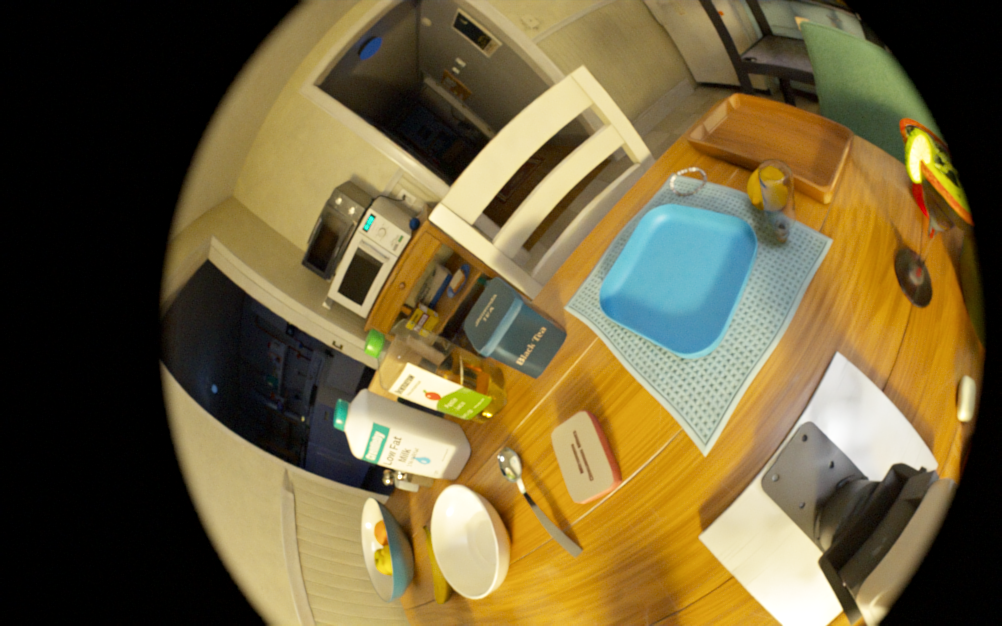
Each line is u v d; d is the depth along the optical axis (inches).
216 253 14.56
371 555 17.23
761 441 8.28
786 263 9.87
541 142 18.67
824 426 6.43
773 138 11.77
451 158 267.67
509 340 13.89
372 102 90.48
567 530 11.32
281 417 80.12
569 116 17.86
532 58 46.38
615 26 46.16
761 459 8.00
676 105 68.79
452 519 14.18
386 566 14.01
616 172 71.21
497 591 11.48
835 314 7.74
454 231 19.02
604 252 17.01
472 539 13.75
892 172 5.41
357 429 11.73
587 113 60.99
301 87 19.32
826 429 6.33
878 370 5.65
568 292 17.58
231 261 19.07
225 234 16.62
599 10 41.31
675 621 6.48
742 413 9.20
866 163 7.02
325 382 74.68
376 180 46.72
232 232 19.06
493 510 12.16
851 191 7.88
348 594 11.62
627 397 12.57
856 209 7.60
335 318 42.59
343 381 77.84
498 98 94.88
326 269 39.24
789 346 8.84
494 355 13.85
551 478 13.08
